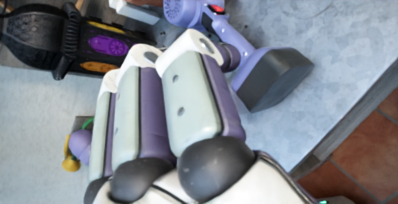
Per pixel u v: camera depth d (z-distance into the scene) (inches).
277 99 10.99
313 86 10.59
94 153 2.60
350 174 36.01
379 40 8.69
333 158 38.23
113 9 22.65
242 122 13.31
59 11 14.93
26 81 23.84
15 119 25.95
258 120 12.59
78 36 15.11
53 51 13.97
